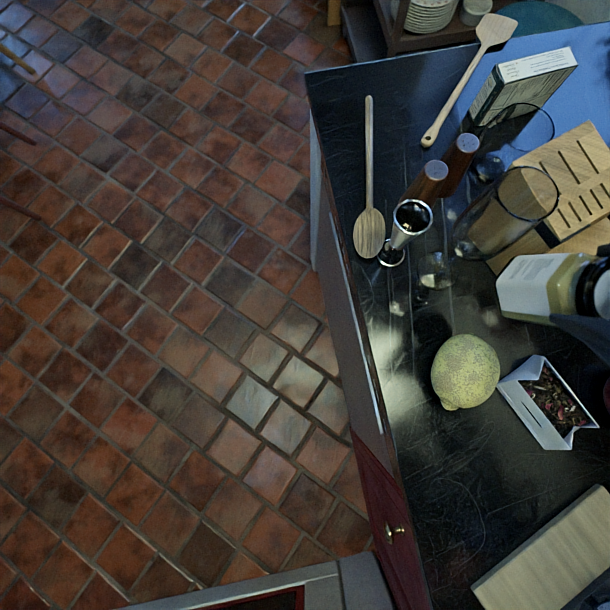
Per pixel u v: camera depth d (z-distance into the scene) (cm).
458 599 40.8
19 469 125.3
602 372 46.7
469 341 41.8
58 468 125.2
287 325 136.5
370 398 65.2
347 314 73.7
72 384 132.0
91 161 154.2
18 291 140.5
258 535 119.7
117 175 152.6
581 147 38.3
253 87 163.3
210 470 124.5
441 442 44.8
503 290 33.3
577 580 40.1
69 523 120.9
